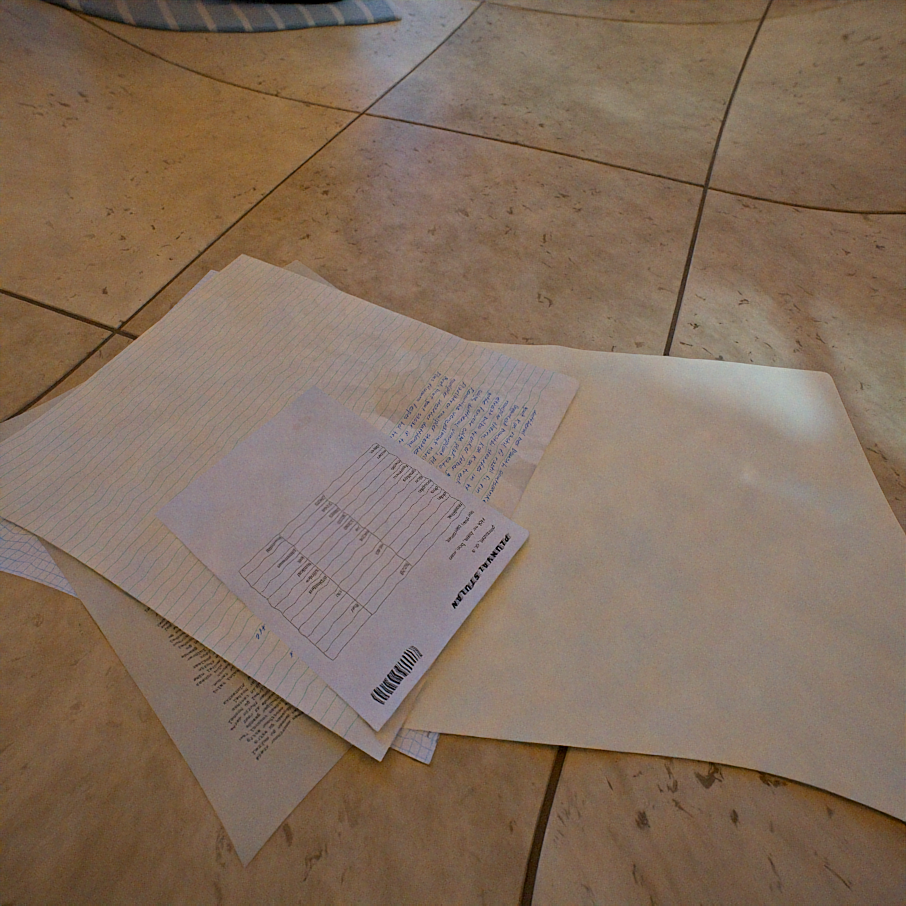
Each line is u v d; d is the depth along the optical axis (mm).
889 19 767
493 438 384
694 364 432
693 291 487
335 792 264
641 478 369
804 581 327
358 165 607
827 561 336
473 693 290
